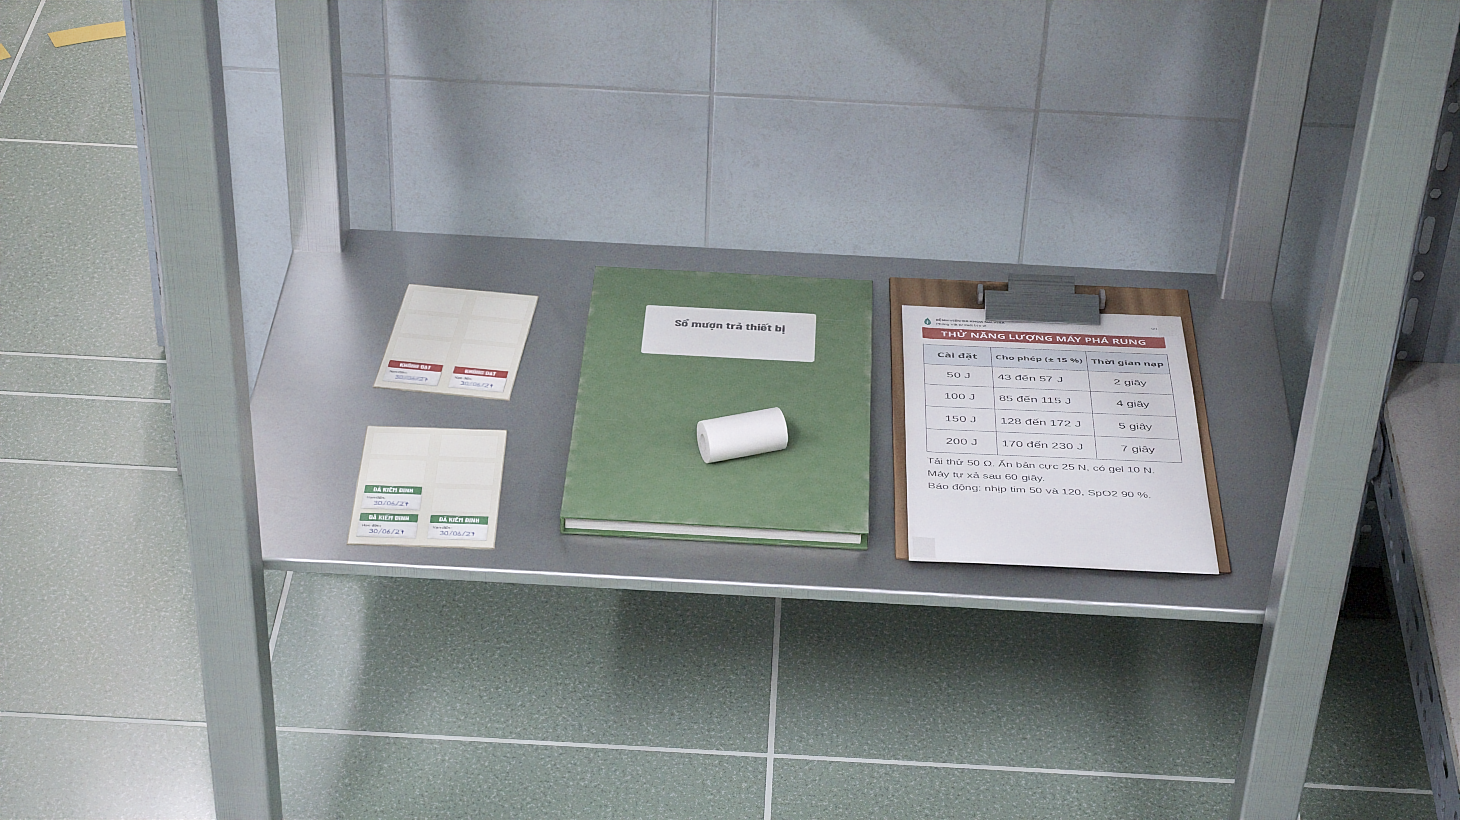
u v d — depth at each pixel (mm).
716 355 2236
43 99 3066
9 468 2605
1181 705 2419
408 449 2162
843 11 2311
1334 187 2387
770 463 2138
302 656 2431
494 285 2324
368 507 2108
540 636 2459
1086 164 2385
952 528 2109
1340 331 1857
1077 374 2250
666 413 2179
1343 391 1884
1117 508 2132
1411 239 1814
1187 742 2386
